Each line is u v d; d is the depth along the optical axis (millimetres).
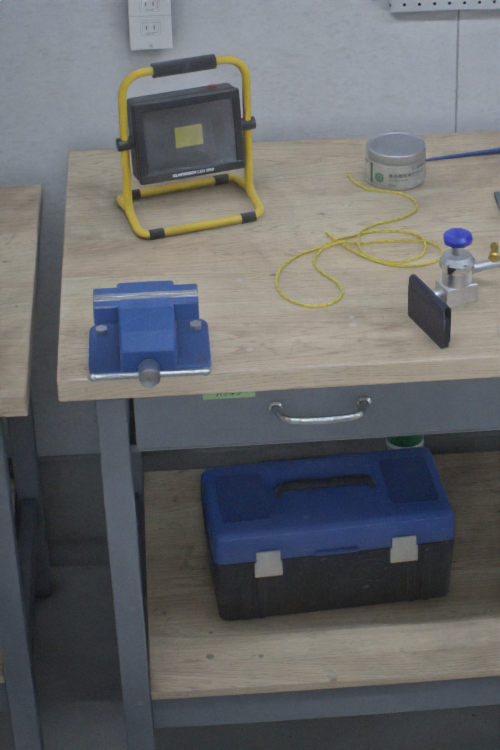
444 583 3353
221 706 3184
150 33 3312
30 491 3624
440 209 3225
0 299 3076
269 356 2824
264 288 2994
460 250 2923
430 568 3328
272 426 2914
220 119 3146
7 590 3080
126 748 3379
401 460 3407
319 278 3022
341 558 3277
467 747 3398
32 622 3386
